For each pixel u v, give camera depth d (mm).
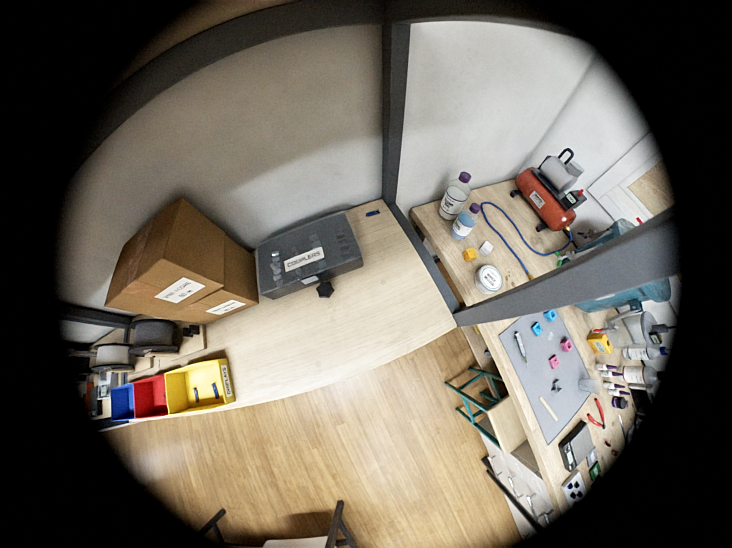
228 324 337
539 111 311
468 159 446
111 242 170
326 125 245
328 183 365
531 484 257
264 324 335
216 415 876
